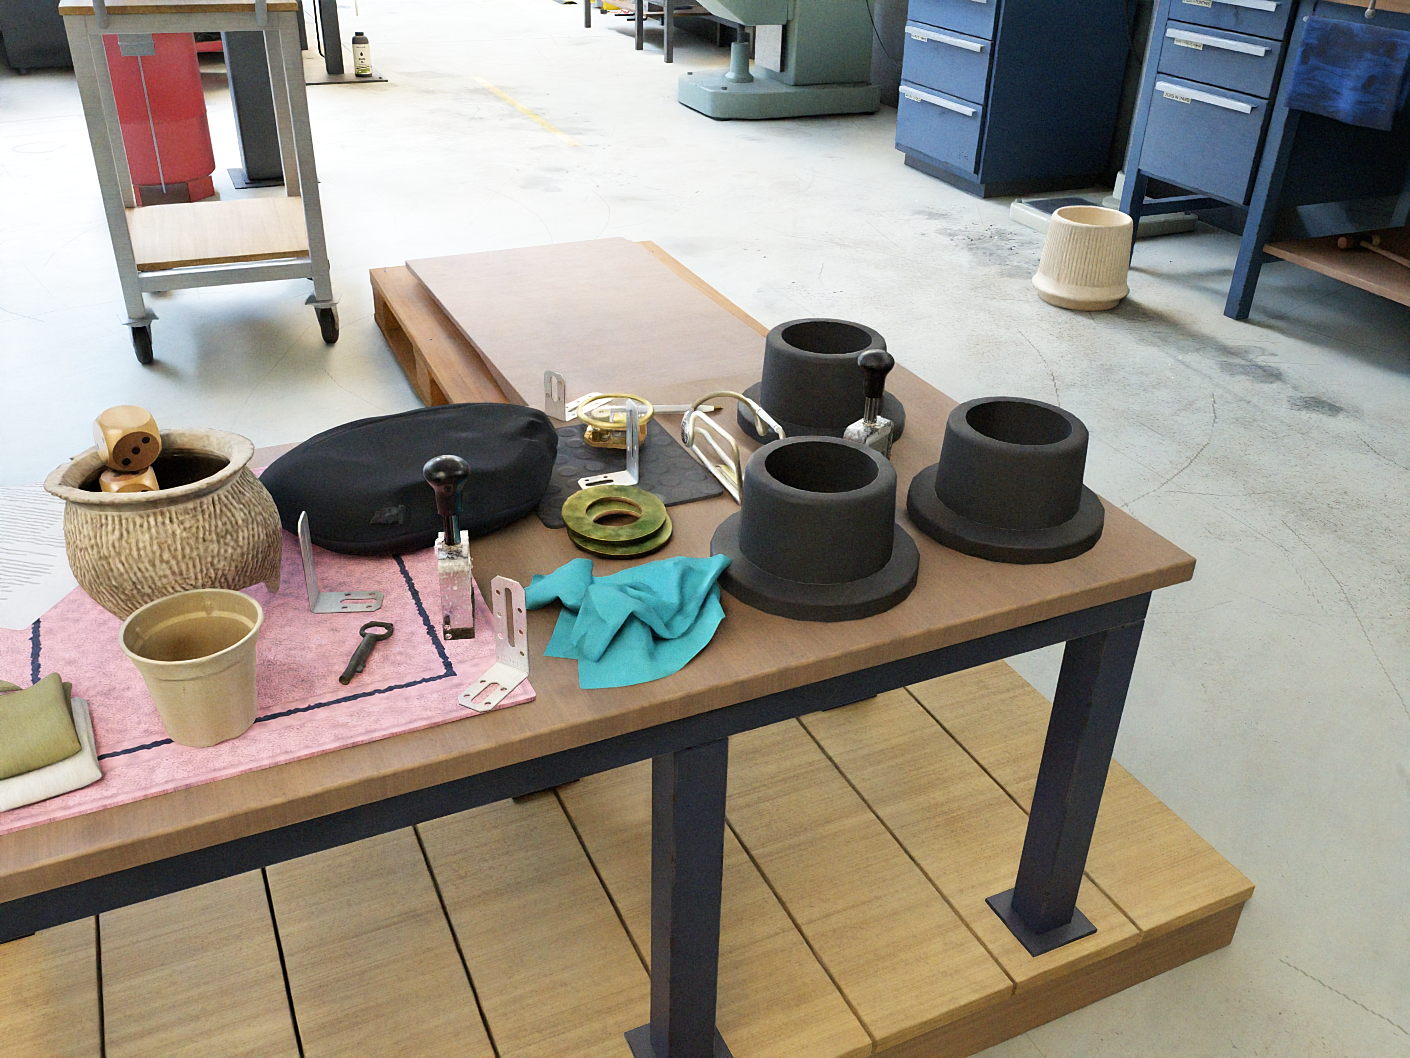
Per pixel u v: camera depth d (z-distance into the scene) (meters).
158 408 2.778
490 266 3.106
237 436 1.001
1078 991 1.403
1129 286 3.745
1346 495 2.579
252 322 3.263
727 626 1.027
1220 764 1.813
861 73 5.889
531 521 1.170
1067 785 1.272
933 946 1.365
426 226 4.074
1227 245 4.159
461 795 0.922
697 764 1.016
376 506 1.068
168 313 3.302
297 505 1.085
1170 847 1.511
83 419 2.717
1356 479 2.646
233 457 0.974
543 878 1.436
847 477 1.120
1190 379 3.111
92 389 2.858
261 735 0.882
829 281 3.702
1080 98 4.548
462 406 1.245
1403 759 1.836
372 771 0.858
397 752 0.876
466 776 0.891
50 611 1.009
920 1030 1.284
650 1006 1.213
